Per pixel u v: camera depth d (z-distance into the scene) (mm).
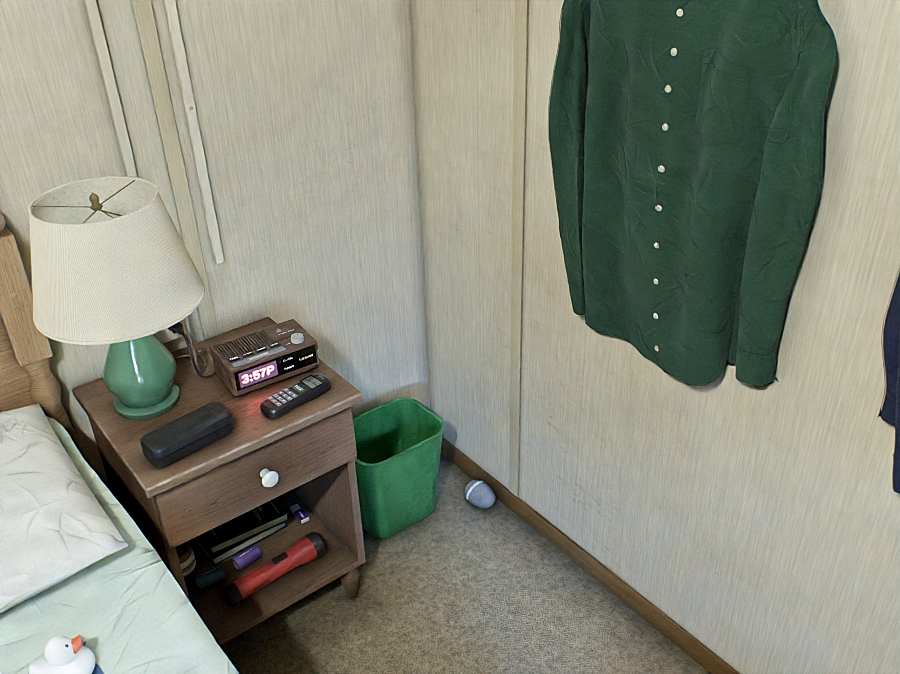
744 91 1256
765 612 1697
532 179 1796
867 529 1436
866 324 1306
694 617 1878
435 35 1885
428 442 2160
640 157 1462
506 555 2195
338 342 2191
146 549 1410
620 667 1910
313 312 2102
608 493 1968
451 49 1858
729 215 1368
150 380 1646
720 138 1303
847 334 1337
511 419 2172
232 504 1676
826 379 1396
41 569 1298
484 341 2156
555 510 2169
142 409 1684
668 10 1325
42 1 1474
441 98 1947
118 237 1446
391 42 1929
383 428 2300
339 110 1917
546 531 2224
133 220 1458
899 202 1201
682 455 1728
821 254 1324
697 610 1862
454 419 2418
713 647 1863
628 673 1896
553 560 2177
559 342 1916
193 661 1231
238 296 1951
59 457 1512
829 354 1375
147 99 1648
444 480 2440
